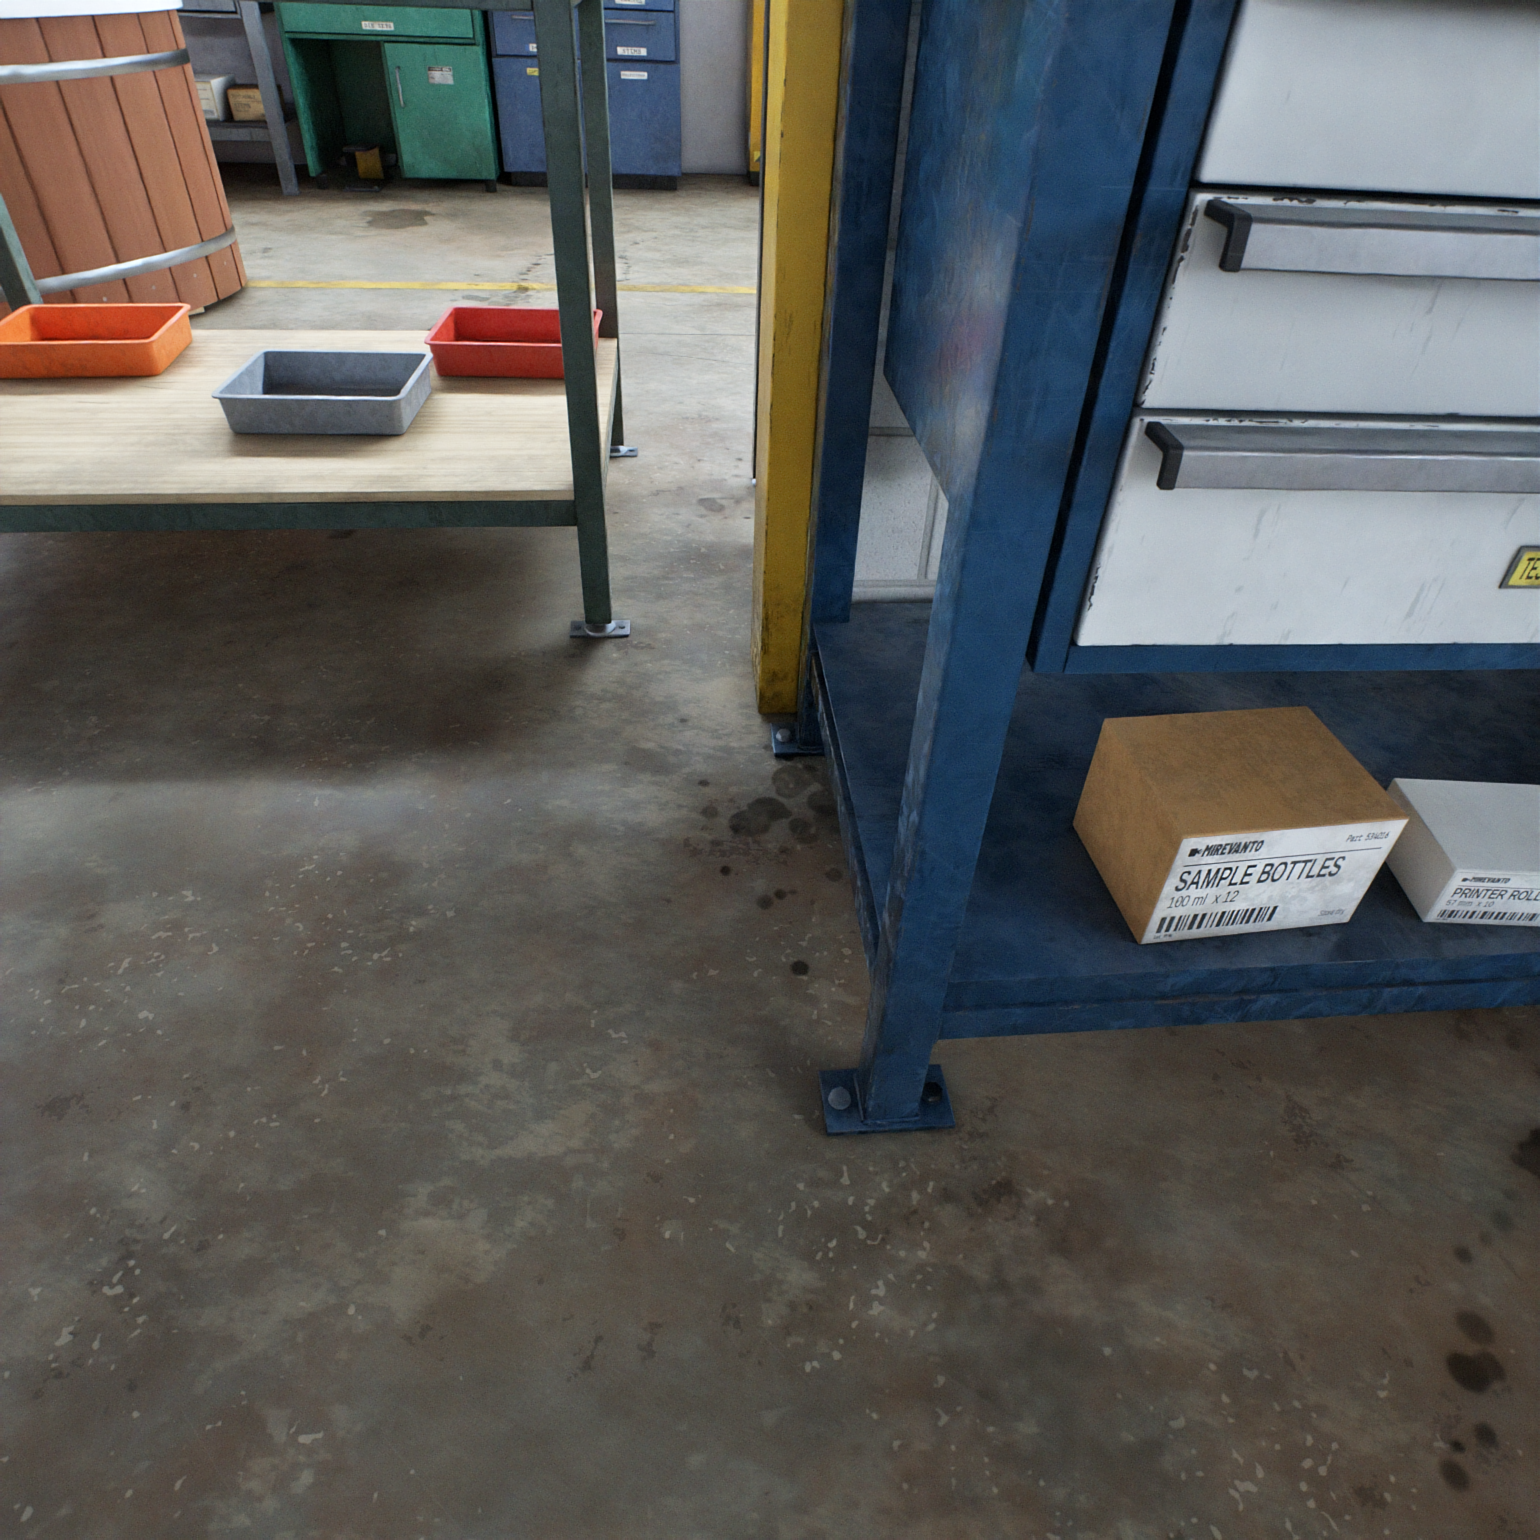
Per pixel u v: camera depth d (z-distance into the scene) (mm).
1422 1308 825
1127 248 468
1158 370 496
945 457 795
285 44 3634
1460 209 460
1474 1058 1018
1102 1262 844
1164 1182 901
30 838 1163
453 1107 927
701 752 1338
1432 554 580
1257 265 437
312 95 3890
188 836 1177
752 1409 748
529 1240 837
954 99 740
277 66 4132
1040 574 572
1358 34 412
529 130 3967
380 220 3583
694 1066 972
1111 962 834
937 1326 799
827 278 1009
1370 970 866
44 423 1499
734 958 1076
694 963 1068
